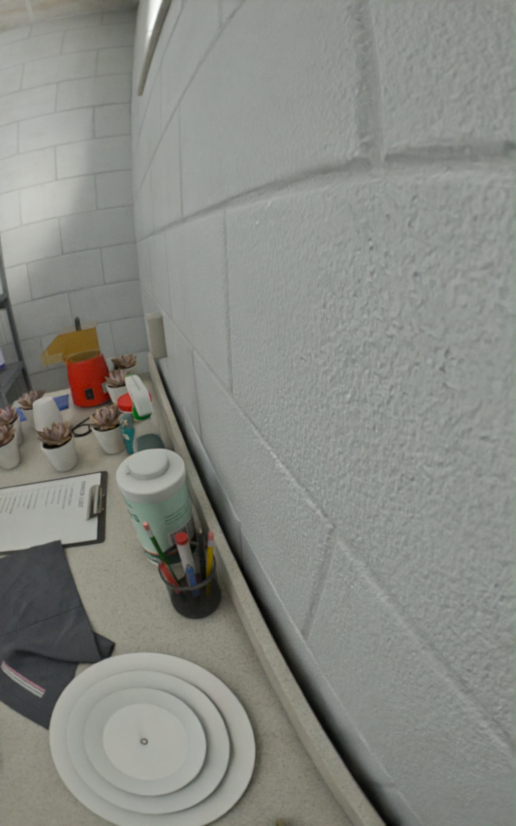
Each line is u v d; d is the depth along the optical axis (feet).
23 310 4.579
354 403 0.516
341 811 0.568
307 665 1.007
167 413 2.708
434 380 0.352
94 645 1.203
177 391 2.788
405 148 0.278
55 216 4.092
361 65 0.262
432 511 0.387
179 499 1.534
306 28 0.290
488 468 0.296
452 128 0.210
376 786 0.593
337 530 0.671
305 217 0.511
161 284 2.477
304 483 0.757
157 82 1.454
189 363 1.881
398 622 0.481
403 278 0.357
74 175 3.876
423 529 0.407
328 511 0.669
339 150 0.375
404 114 0.251
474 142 0.199
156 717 0.935
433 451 0.373
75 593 1.493
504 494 0.278
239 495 1.393
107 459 2.587
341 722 0.787
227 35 0.508
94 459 2.584
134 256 4.957
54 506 2.064
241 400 1.083
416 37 0.167
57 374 5.340
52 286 4.622
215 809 0.589
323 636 0.814
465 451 0.325
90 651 1.170
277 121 0.483
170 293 2.105
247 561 1.552
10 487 2.208
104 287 5.005
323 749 0.704
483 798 0.192
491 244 0.233
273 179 0.569
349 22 0.221
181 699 1.026
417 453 0.402
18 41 1.889
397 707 0.486
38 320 4.773
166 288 2.242
